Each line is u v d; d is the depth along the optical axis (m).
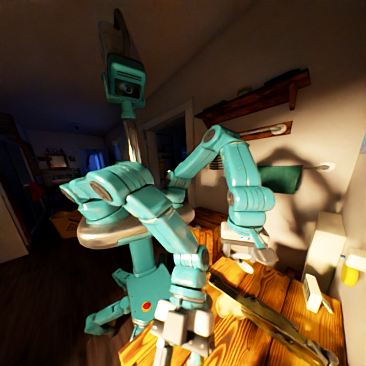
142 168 0.235
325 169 0.717
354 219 0.433
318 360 0.228
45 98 1.765
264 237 0.260
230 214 0.280
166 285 0.800
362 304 0.253
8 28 0.880
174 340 0.177
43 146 3.205
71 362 0.627
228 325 0.309
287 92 0.752
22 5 0.760
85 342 0.697
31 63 1.176
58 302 0.910
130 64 0.356
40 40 0.969
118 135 3.027
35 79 1.387
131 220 0.480
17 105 1.931
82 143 3.696
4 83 1.434
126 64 0.349
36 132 3.089
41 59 1.137
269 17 0.750
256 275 0.443
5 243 1.300
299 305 0.346
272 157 0.892
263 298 0.367
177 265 0.284
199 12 0.824
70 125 2.907
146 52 1.101
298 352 0.249
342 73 0.612
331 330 0.293
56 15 0.815
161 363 0.181
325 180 0.731
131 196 0.208
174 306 0.221
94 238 0.398
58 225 1.655
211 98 1.124
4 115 2.189
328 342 0.274
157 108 1.713
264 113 0.870
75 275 1.135
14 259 1.364
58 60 1.153
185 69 1.254
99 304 0.888
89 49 1.056
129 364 0.253
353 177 0.604
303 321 0.312
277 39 0.746
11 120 2.245
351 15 0.563
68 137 3.478
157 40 0.999
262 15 0.770
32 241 1.592
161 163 2.612
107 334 0.694
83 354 0.652
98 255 1.383
